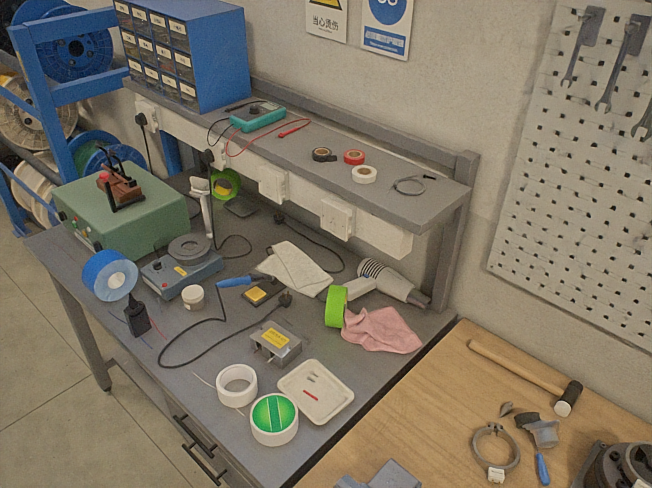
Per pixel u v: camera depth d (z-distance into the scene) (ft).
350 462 3.818
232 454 3.862
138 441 6.972
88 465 6.703
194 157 6.997
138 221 5.329
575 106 3.318
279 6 4.836
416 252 5.067
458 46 3.772
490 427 3.966
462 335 4.805
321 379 4.392
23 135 8.658
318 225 6.000
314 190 4.379
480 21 3.575
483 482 3.708
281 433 3.827
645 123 2.953
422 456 3.859
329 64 4.732
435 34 3.856
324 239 5.945
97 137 7.681
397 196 3.954
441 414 4.143
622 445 3.561
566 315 4.188
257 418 3.921
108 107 8.612
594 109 3.247
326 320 4.677
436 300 4.945
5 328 8.557
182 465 6.709
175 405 4.806
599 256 3.673
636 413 4.154
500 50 3.570
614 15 2.944
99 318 4.944
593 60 3.124
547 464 3.819
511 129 3.780
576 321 4.148
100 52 6.700
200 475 6.606
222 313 5.006
